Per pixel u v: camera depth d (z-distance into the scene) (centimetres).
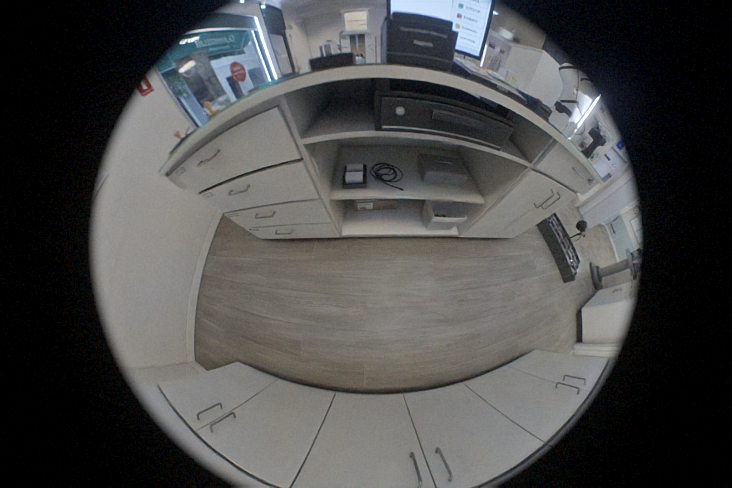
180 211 70.1
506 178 41.6
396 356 70.0
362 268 93.5
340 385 63.3
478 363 60.4
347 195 62.9
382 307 82.9
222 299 86.2
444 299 81.7
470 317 74.7
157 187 40.7
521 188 37.7
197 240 93.2
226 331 75.1
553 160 20.1
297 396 45.2
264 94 16.3
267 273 94.9
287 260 98.3
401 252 96.3
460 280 85.5
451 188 62.5
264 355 70.0
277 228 79.1
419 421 30.3
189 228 82.6
